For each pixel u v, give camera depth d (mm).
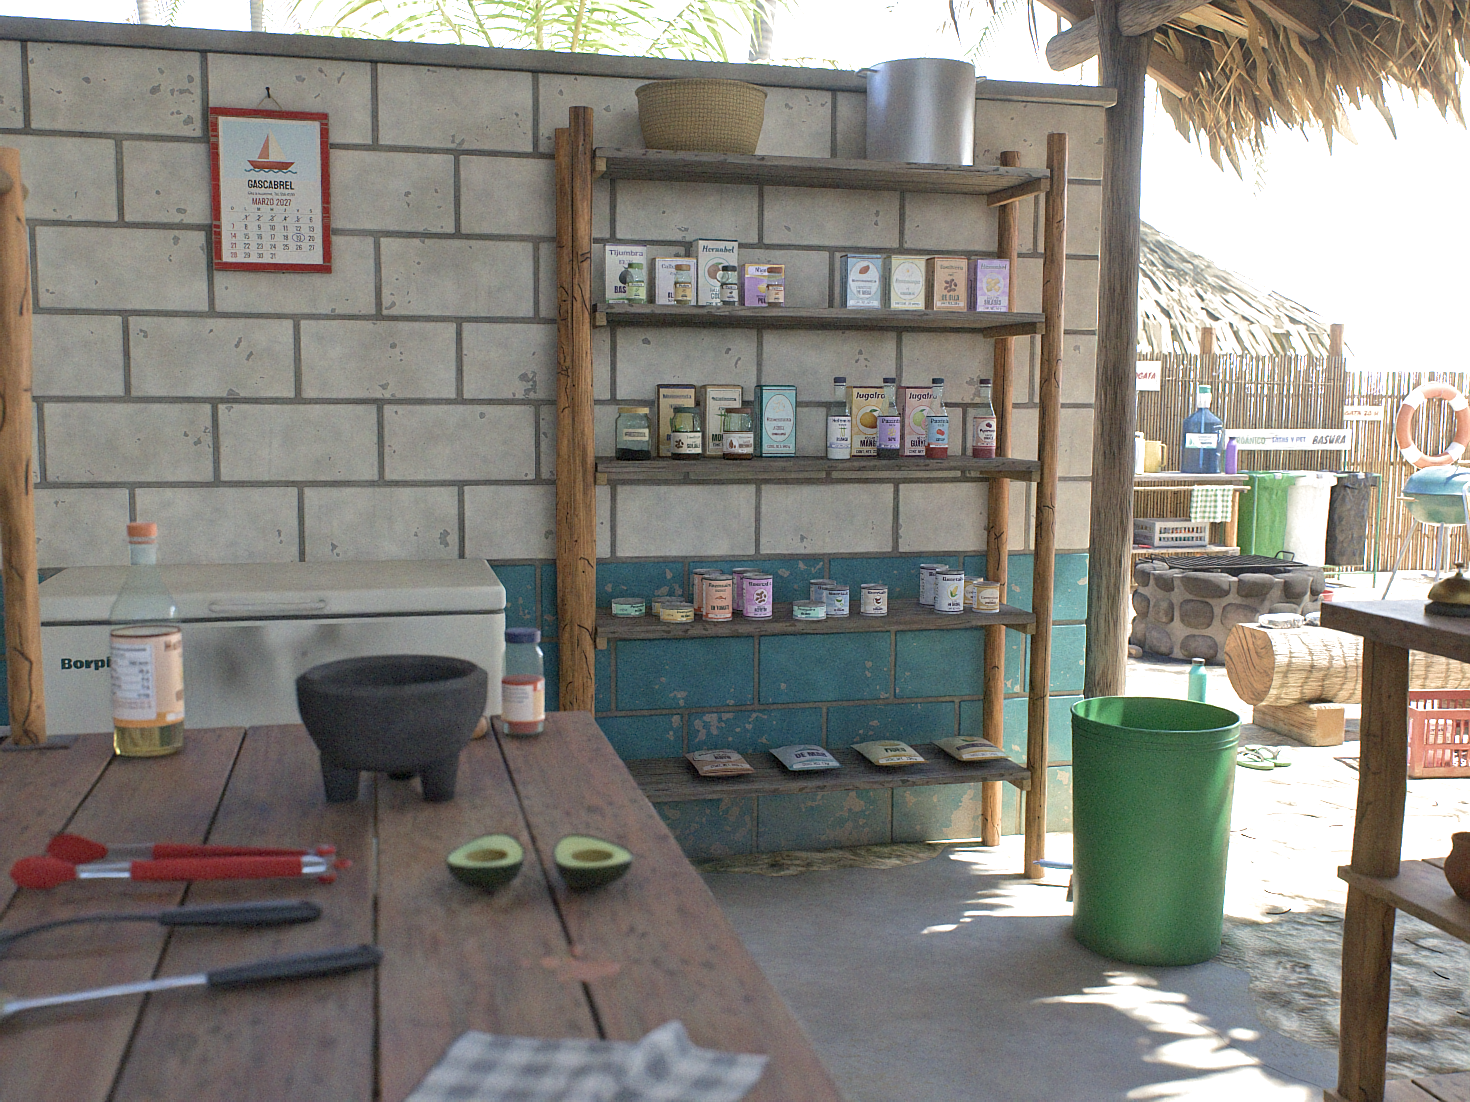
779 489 3973
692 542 3929
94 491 3552
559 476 3753
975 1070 2778
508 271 3734
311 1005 1014
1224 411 10067
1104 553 4272
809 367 3956
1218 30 4335
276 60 3545
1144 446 9768
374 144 3626
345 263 3636
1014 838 4231
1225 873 3346
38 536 3532
